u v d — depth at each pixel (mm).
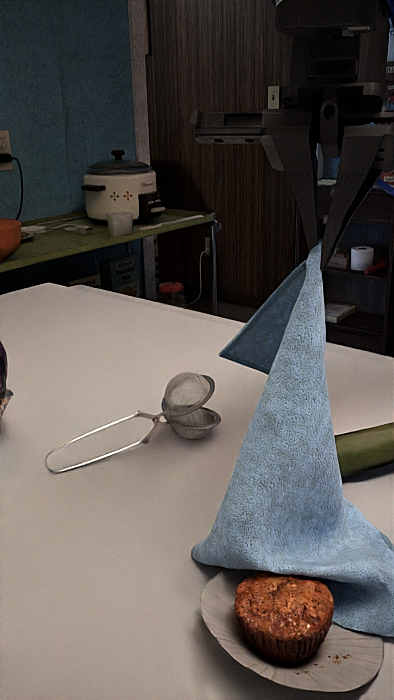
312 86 366
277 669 351
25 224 1965
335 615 392
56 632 393
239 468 393
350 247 3308
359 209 3030
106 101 2176
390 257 3002
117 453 592
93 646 382
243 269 3936
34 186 2022
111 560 454
